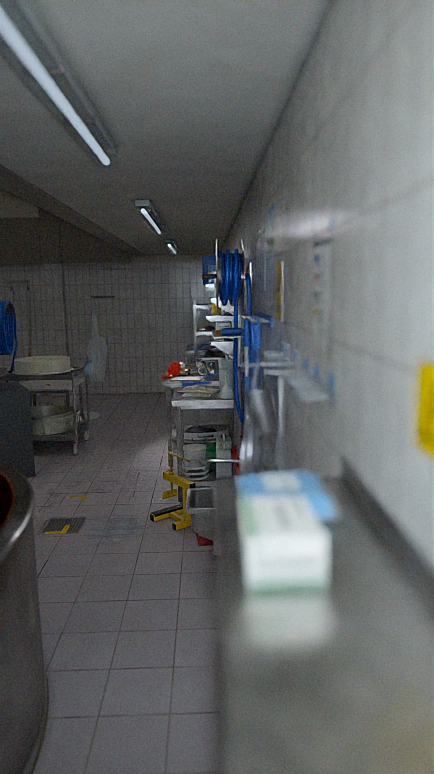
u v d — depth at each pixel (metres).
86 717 2.364
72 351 9.690
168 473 4.401
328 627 0.670
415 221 0.776
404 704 0.544
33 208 9.284
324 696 0.557
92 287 9.520
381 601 0.724
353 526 0.953
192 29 1.362
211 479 4.713
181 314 9.636
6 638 1.901
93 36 1.391
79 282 9.501
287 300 1.973
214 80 1.695
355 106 1.063
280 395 1.631
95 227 5.388
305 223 1.600
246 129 2.218
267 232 2.528
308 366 1.599
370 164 0.976
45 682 2.501
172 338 9.699
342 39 1.148
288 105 1.863
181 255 9.473
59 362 6.173
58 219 9.227
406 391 0.824
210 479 4.714
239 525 0.965
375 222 0.955
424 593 0.741
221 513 1.018
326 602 0.724
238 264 3.330
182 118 2.063
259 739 0.505
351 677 0.583
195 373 5.932
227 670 0.597
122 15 1.287
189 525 4.267
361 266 1.044
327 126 1.299
